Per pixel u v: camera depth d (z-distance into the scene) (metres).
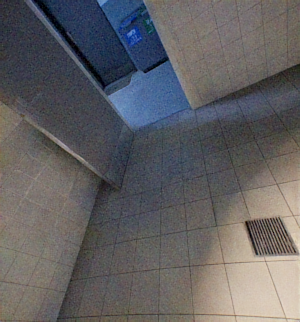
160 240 1.342
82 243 1.694
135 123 2.604
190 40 1.641
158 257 1.275
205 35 1.614
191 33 1.606
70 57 1.774
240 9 1.496
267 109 1.607
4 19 1.336
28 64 1.381
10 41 1.321
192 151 1.726
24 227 1.353
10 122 1.495
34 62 1.428
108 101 2.172
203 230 1.236
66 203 1.679
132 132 2.387
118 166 1.938
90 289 1.386
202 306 1.013
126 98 3.331
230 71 1.815
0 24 1.301
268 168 1.285
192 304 1.039
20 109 1.235
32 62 1.413
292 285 0.908
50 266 1.427
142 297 1.180
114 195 1.880
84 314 1.302
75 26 3.582
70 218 1.670
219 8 1.493
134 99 3.132
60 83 1.578
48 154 1.675
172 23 1.563
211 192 1.374
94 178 2.065
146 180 1.787
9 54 1.287
